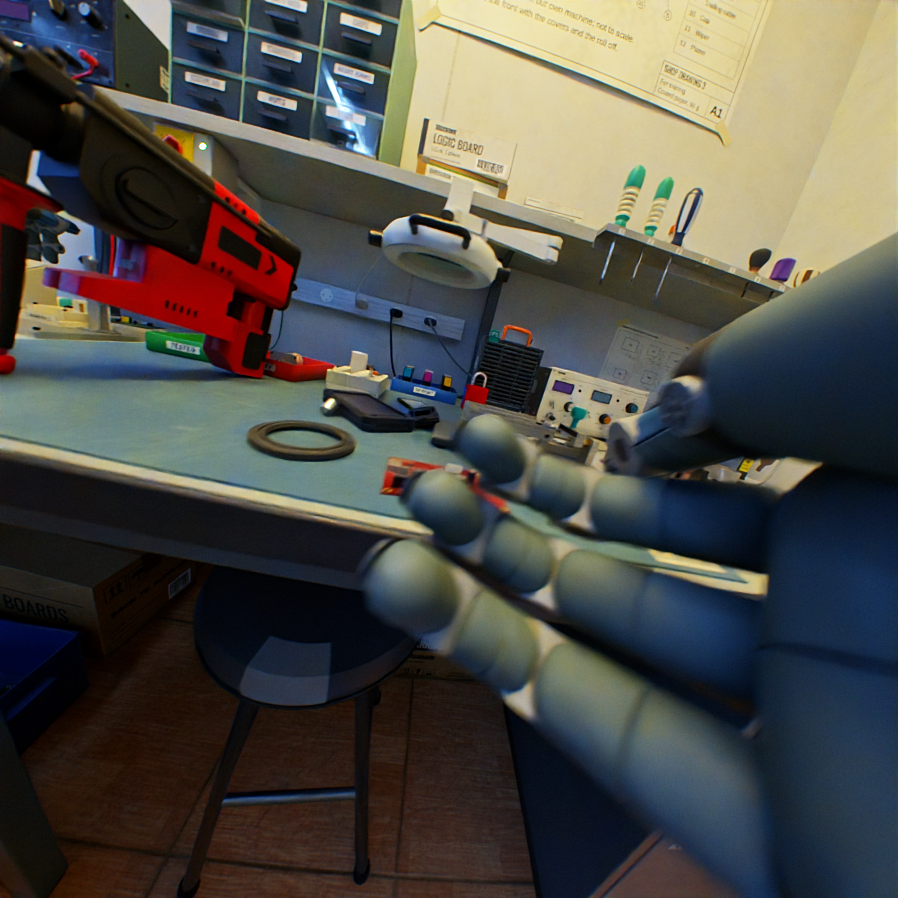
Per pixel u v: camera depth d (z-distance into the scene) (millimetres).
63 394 226
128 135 231
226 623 311
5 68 180
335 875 472
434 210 591
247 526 161
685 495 95
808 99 706
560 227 549
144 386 289
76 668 581
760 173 757
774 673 54
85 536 194
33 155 702
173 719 609
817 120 720
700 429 73
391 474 230
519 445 112
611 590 96
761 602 70
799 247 756
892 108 602
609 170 750
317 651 305
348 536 164
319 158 507
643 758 65
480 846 541
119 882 412
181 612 827
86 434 179
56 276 253
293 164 541
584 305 850
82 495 153
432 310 844
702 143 735
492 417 108
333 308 798
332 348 868
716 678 72
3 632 563
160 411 241
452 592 88
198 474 169
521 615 104
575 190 762
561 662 90
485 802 603
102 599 633
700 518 89
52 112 203
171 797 507
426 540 168
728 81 692
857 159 657
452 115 708
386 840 523
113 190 239
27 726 503
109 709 595
